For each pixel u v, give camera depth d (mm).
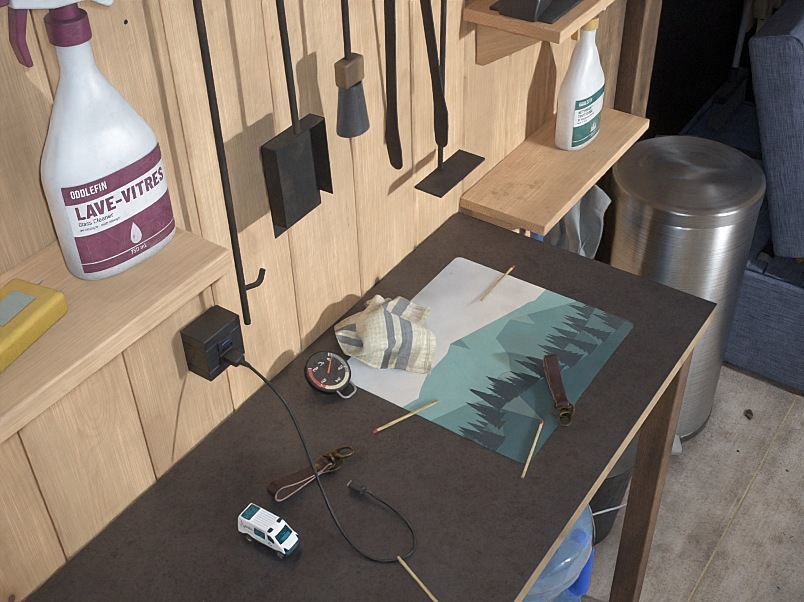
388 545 1116
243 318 1145
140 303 854
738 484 2170
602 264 1506
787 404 2353
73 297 862
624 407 1273
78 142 805
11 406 761
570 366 1333
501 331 1391
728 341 2393
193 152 1055
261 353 1296
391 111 1239
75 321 837
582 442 1229
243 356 1150
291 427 1259
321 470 1193
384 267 1492
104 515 1141
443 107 1290
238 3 1034
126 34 924
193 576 1090
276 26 1097
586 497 1173
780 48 1941
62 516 1081
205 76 953
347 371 1315
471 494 1169
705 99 3015
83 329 829
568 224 1886
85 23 768
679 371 1464
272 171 1078
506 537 1121
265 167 1081
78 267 866
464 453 1219
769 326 2303
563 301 1439
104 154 820
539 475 1189
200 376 1202
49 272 891
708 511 2115
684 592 1963
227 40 1040
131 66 942
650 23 2000
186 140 1043
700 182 1930
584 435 1237
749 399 2369
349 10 1198
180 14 972
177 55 987
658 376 1316
